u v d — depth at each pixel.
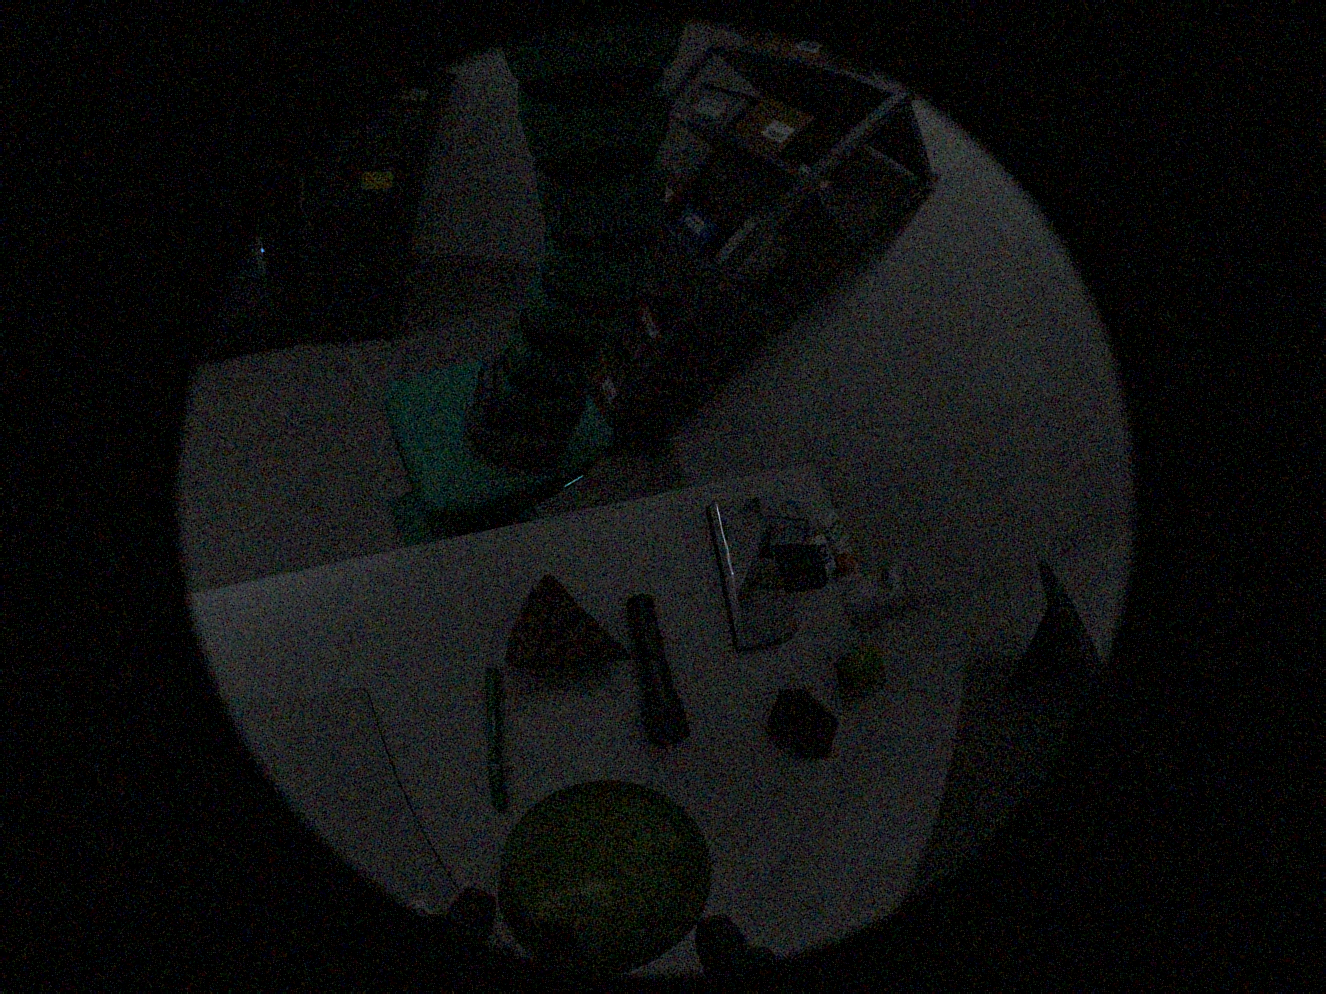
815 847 0.279
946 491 0.791
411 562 0.250
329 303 0.781
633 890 0.052
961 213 0.492
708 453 1.547
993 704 0.318
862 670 0.448
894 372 0.856
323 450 0.829
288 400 0.767
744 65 0.513
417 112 0.364
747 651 0.422
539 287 0.266
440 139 0.774
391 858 0.104
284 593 0.161
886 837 0.228
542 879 0.051
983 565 0.705
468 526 0.467
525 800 0.203
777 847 0.283
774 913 0.183
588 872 0.055
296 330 0.816
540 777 0.223
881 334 0.856
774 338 1.170
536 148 0.116
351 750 0.142
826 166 0.477
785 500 0.649
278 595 0.156
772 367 1.207
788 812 0.323
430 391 0.440
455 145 0.850
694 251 0.895
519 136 0.966
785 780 0.349
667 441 1.745
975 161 0.351
